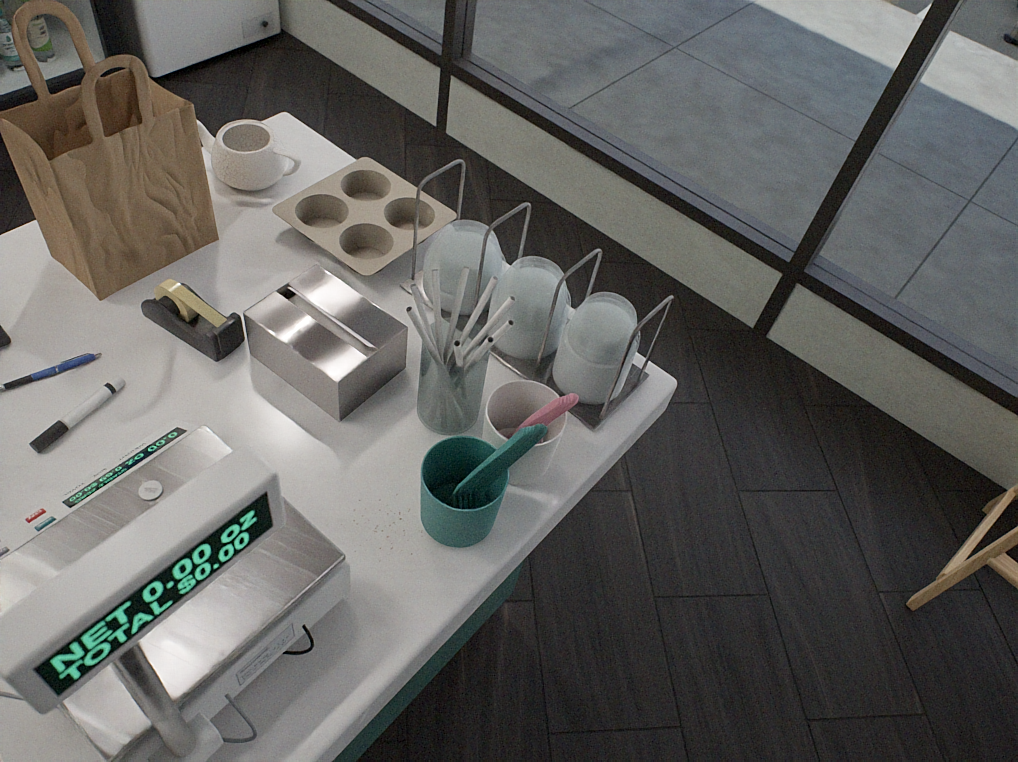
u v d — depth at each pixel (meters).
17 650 0.466
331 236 1.280
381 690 0.889
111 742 0.717
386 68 3.111
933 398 2.339
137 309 1.182
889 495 2.270
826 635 1.965
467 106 2.935
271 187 1.399
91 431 1.040
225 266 1.263
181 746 0.739
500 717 1.732
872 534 2.176
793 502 2.207
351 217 1.316
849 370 2.476
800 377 2.518
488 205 2.844
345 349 1.073
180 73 3.091
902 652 1.965
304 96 3.111
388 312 1.249
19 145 1.053
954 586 2.107
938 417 2.363
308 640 0.909
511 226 2.788
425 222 1.385
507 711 1.742
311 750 0.836
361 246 1.334
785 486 2.238
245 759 0.822
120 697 0.742
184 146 1.143
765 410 2.409
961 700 1.907
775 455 2.303
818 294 2.395
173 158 1.140
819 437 2.371
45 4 1.027
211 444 0.927
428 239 1.371
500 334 0.985
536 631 1.868
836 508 2.214
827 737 1.805
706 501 2.167
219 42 3.104
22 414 1.042
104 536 0.839
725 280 2.599
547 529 1.096
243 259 1.278
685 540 2.080
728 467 2.252
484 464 0.952
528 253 2.710
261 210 1.358
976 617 2.057
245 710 0.852
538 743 1.709
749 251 2.472
